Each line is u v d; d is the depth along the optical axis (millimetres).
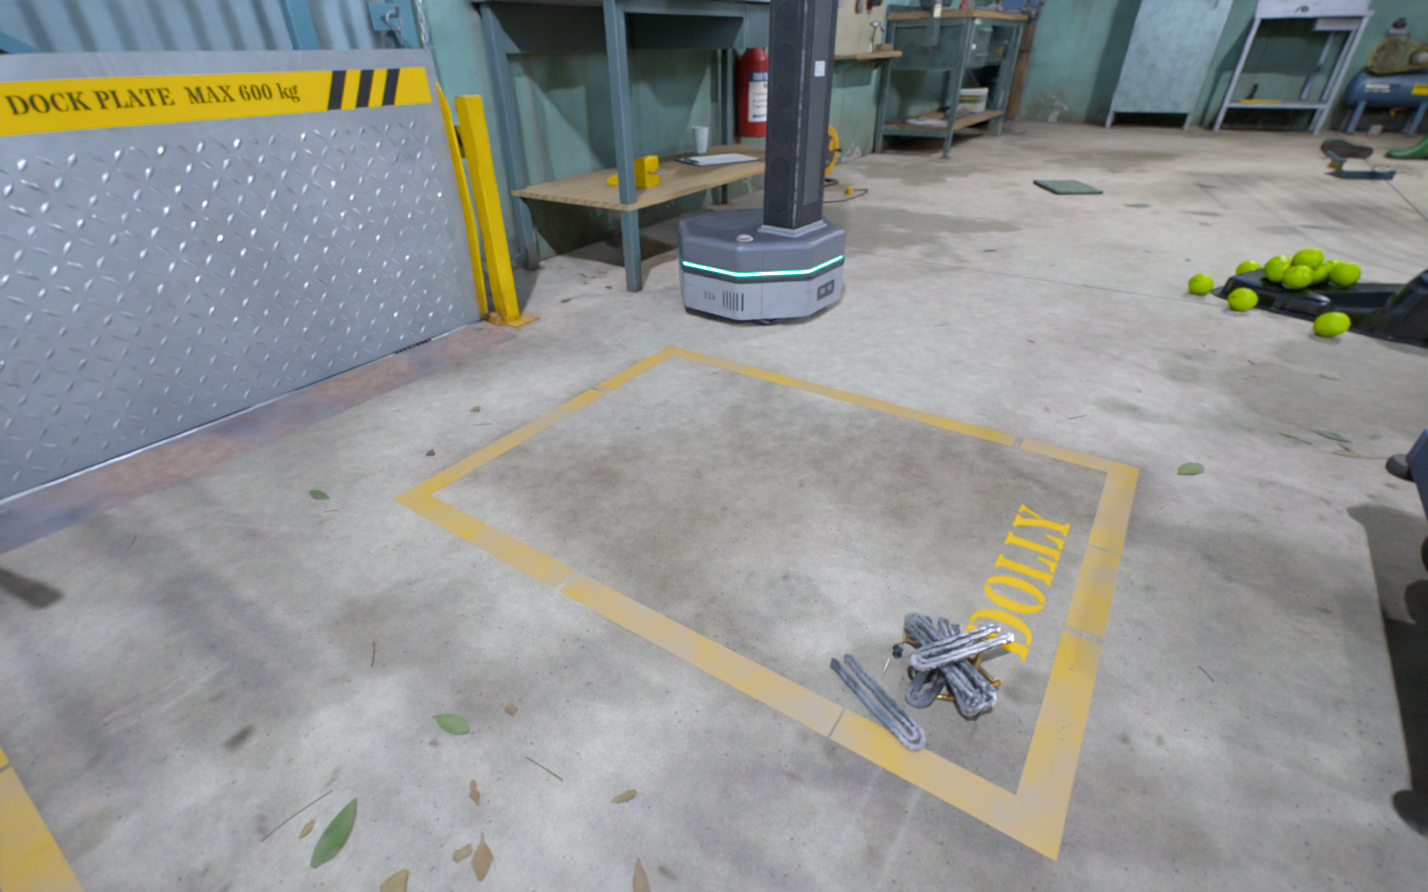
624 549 1089
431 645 919
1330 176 3812
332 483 1271
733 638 921
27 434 1197
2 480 1192
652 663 886
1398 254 2449
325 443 1402
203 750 785
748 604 977
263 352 1483
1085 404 1491
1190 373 1619
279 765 766
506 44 2121
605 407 1520
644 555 1076
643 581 1023
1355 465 1259
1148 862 659
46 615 981
